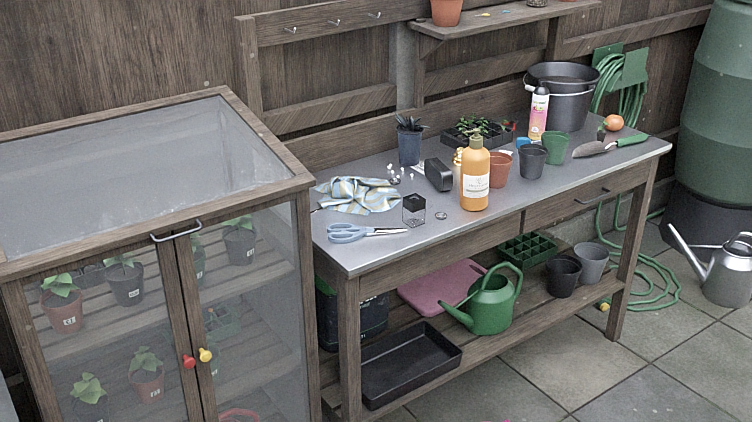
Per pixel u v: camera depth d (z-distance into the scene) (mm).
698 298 3056
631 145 2367
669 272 3212
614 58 2904
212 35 1932
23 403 2057
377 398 2073
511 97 2582
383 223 1924
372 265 1768
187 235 1535
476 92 2466
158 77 1896
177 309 1599
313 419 2033
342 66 2229
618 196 3348
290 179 1641
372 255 1786
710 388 2583
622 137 2424
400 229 1880
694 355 2739
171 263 1540
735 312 2972
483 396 2548
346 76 2253
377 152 2311
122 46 1807
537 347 2779
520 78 2590
